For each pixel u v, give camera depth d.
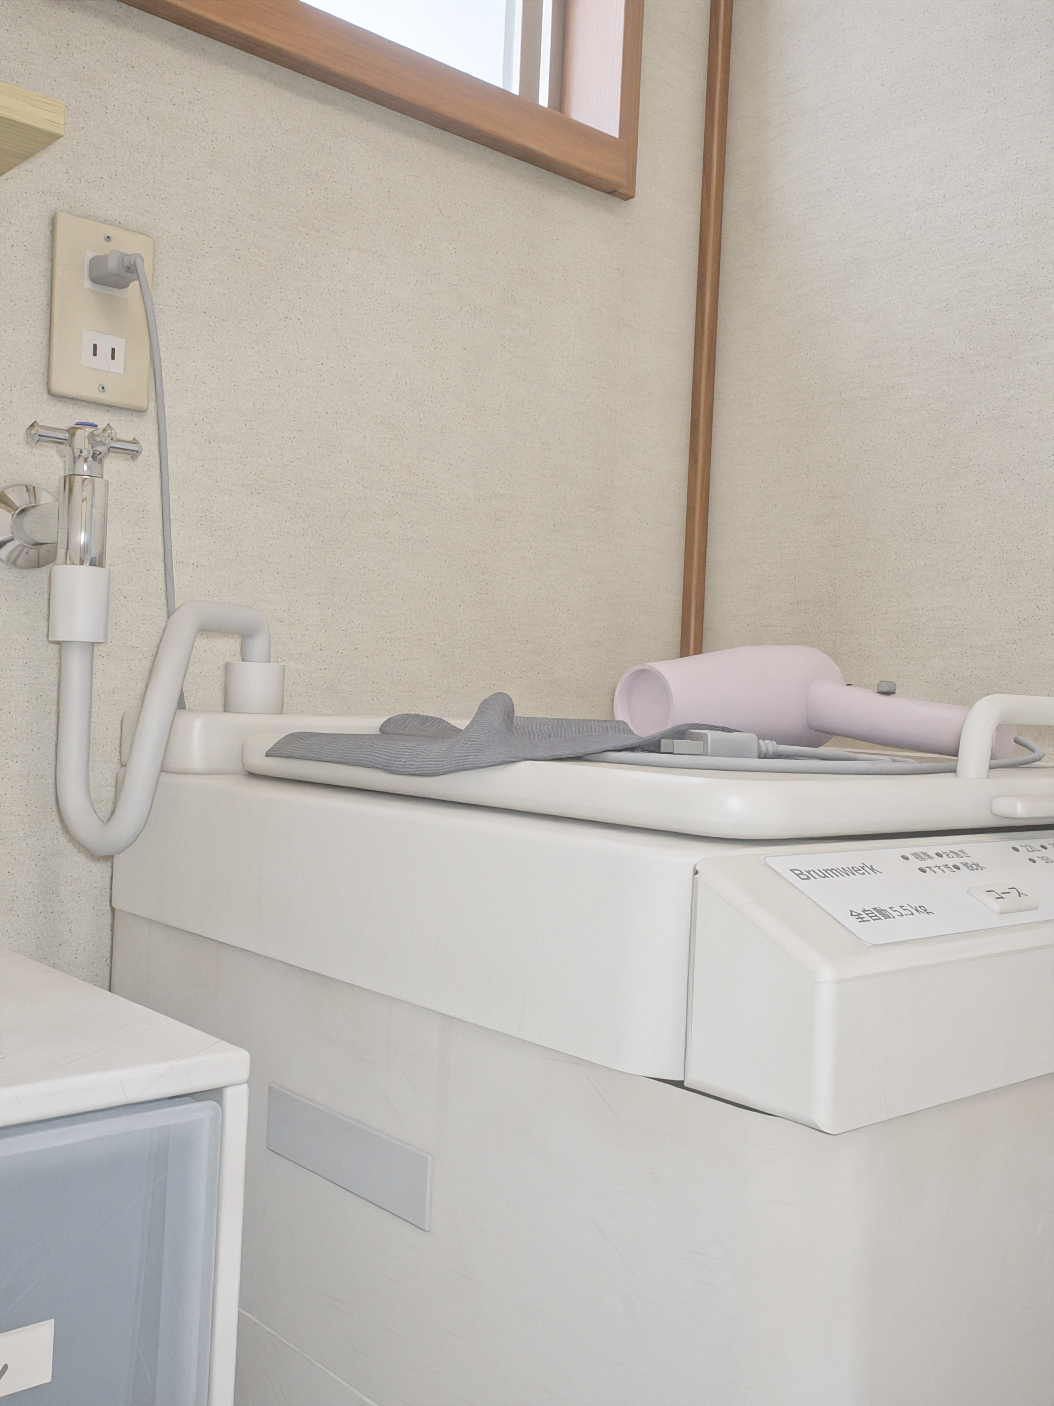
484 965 0.654
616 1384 0.586
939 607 1.243
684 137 1.429
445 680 1.246
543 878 0.625
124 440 0.932
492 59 1.379
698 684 0.957
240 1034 0.823
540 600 1.319
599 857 0.599
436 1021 0.684
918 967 0.547
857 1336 0.532
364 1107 0.727
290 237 1.125
